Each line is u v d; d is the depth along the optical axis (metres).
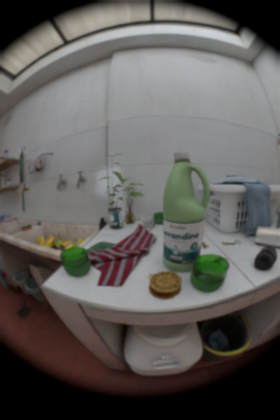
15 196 1.002
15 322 0.372
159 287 0.199
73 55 0.572
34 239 0.752
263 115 0.588
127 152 0.760
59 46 0.502
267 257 0.167
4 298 0.534
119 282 0.236
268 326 0.191
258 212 0.335
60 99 0.823
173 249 0.266
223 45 0.420
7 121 0.923
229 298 0.142
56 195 0.923
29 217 1.000
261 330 0.212
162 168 0.752
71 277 0.243
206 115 0.675
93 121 0.827
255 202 0.343
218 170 0.714
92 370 0.242
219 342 0.318
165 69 0.643
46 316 0.571
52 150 0.883
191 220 0.243
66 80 0.788
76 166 0.876
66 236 0.901
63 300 0.175
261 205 0.332
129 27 0.442
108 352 0.214
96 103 0.804
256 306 0.325
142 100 0.708
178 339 0.218
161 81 0.668
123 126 0.741
